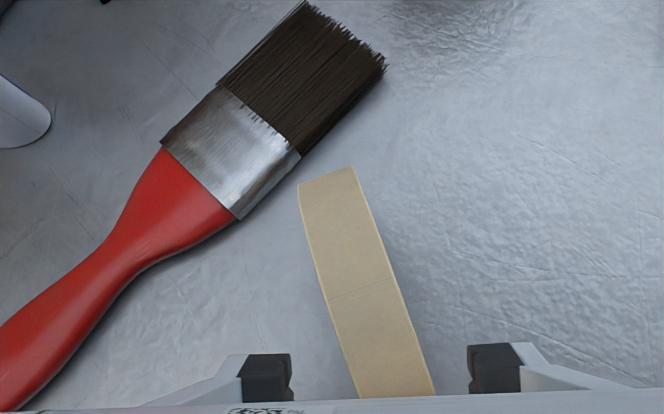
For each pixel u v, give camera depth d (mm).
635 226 224
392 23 271
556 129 242
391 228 236
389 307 142
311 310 228
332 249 149
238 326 230
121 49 286
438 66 260
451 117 250
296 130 241
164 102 272
